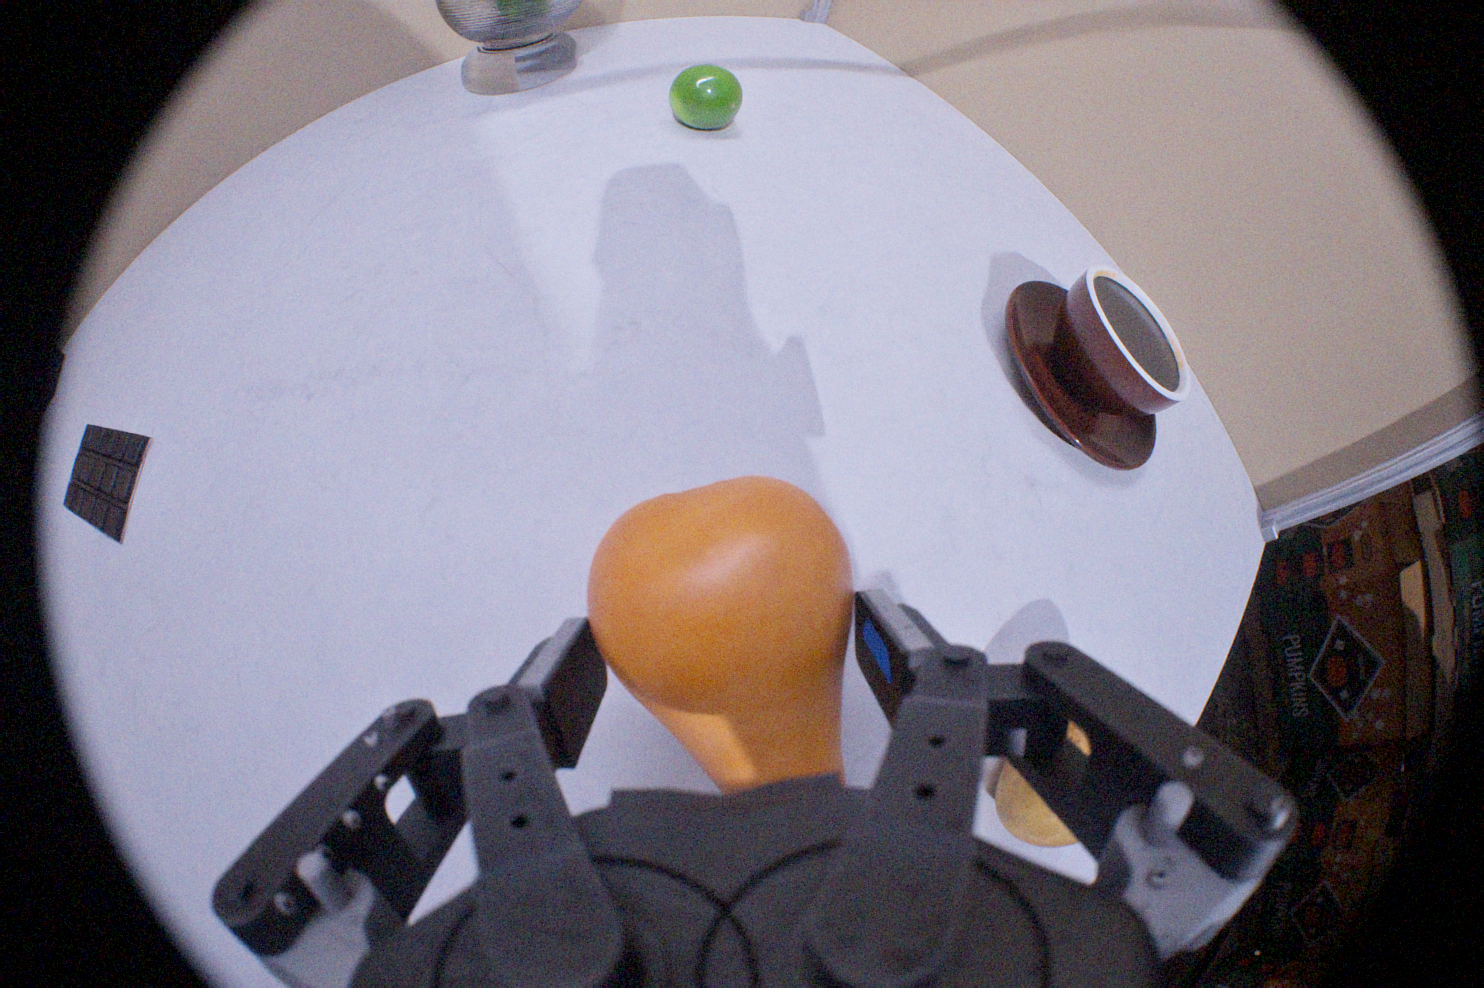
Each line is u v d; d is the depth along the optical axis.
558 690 0.086
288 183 0.203
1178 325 0.351
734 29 0.386
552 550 0.184
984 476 0.242
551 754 0.080
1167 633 0.246
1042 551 0.237
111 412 0.115
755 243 0.257
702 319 0.232
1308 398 0.245
